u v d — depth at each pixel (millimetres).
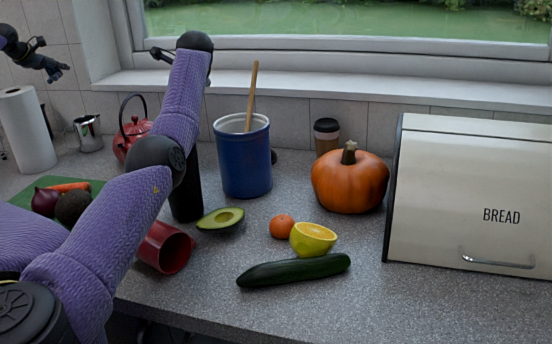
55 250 455
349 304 649
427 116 821
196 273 734
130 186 531
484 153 695
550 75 984
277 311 646
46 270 403
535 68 988
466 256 640
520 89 978
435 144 728
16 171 1142
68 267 412
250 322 630
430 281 677
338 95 1025
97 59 1269
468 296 640
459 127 767
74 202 816
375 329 601
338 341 588
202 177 1039
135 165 583
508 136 722
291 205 906
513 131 739
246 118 944
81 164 1151
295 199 926
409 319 611
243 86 1098
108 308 436
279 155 1118
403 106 991
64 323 376
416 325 600
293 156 1108
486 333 573
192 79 710
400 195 698
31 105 1055
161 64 1327
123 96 1236
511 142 709
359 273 708
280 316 637
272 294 679
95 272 436
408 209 692
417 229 689
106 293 432
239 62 1242
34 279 412
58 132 1387
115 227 483
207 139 1220
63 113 1350
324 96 1038
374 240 783
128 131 1071
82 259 435
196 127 677
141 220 519
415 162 711
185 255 758
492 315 601
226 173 919
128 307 694
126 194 520
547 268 636
